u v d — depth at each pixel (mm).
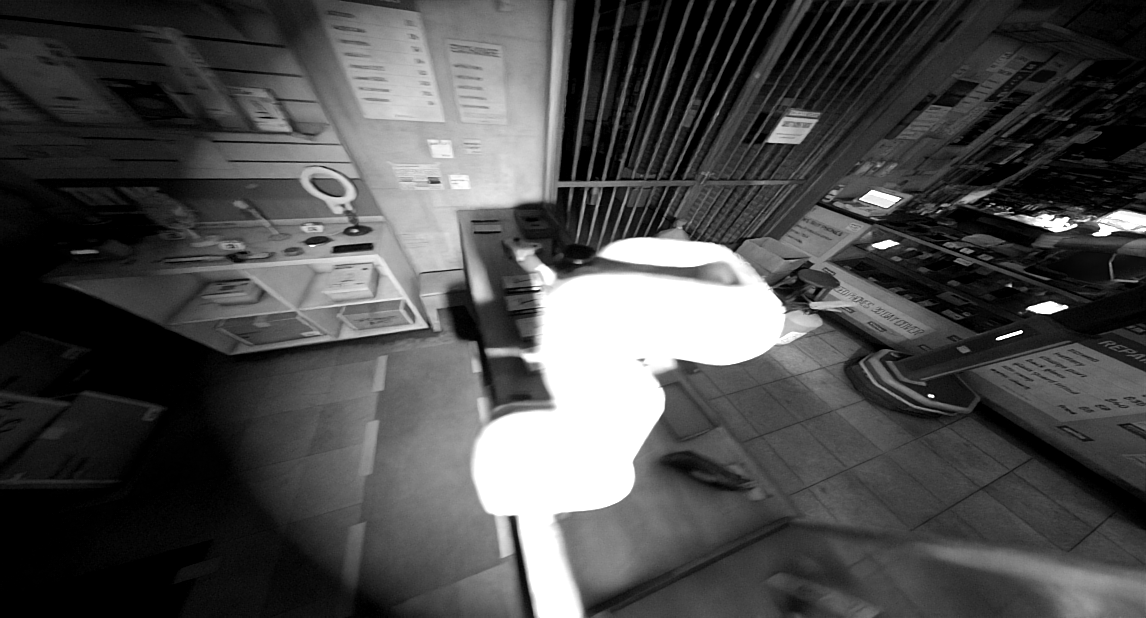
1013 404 1578
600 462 234
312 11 831
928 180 2537
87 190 1031
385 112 1077
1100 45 1492
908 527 1204
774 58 1314
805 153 2178
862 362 1751
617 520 494
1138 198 2345
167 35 699
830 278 2087
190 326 1337
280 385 1478
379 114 1077
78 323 1493
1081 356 1361
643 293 195
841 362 1948
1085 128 2463
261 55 866
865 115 1757
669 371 764
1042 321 1154
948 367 1402
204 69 774
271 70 898
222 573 938
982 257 1570
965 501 1305
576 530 479
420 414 1414
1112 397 1314
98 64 800
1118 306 1007
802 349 2019
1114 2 1308
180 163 1033
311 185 1130
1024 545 1187
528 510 297
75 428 1033
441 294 1598
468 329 1905
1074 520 1279
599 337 191
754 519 512
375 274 1568
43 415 981
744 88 1416
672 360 796
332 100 1010
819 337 2138
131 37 777
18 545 950
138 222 1160
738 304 185
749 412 1580
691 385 734
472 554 1023
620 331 199
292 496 1115
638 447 597
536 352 734
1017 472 1434
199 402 1374
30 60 671
